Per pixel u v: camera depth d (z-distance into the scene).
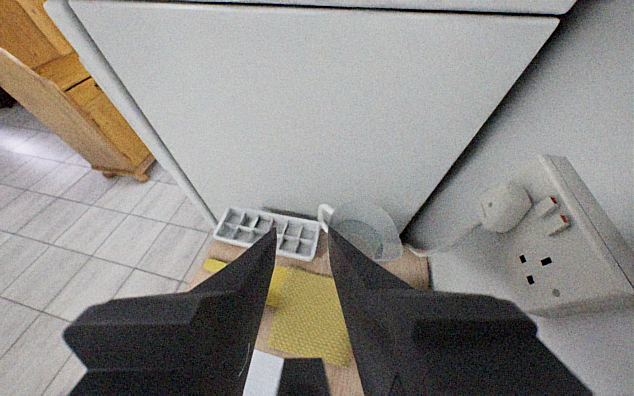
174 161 0.559
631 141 0.174
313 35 0.257
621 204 0.172
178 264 1.356
